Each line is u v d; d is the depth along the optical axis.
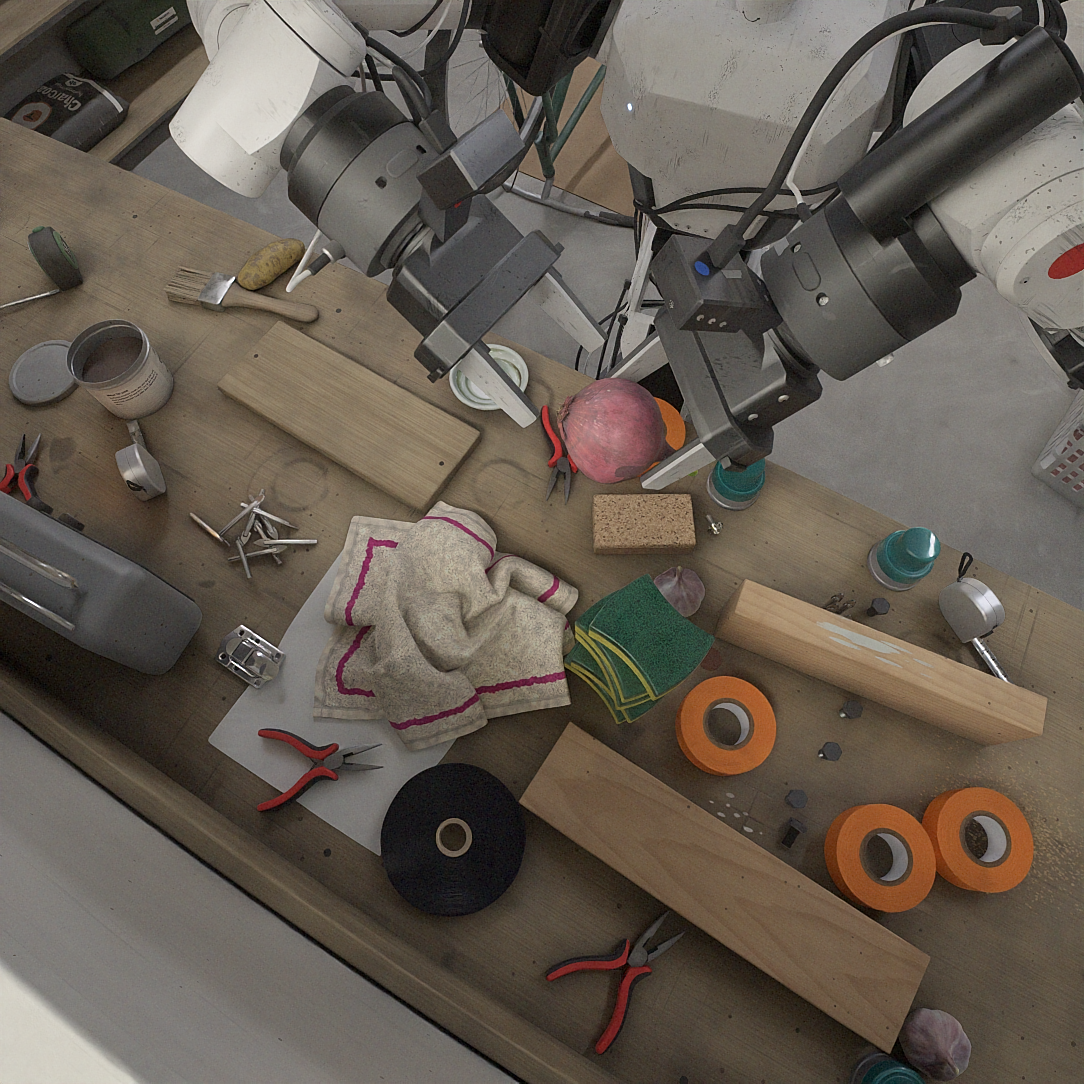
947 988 0.604
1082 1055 0.579
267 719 0.702
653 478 0.461
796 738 0.694
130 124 2.257
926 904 0.632
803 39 0.583
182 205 0.993
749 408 0.400
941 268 0.332
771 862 0.614
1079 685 0.711
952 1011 0.596
